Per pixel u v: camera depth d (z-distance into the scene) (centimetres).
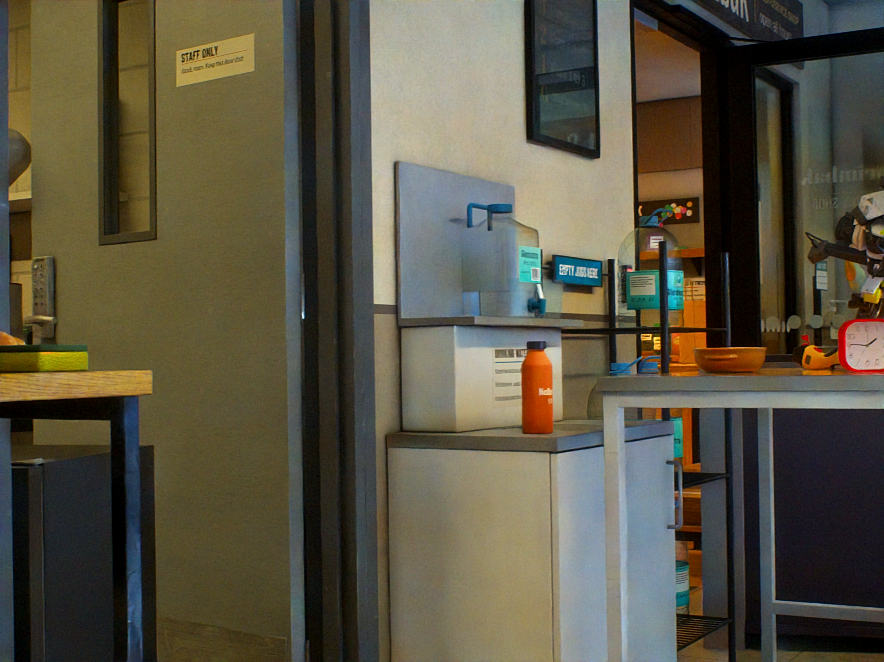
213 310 299.7
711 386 256.1
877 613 346.2
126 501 155.3
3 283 201.9
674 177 676.2
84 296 328.3
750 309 494.3
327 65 285.1
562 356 372.3
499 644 278.5
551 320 320.4
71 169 331.9
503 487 278.4
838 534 390.5
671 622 324.3
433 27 316.1
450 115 322.0
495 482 279.4
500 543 278.6
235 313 295.3
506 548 277.9
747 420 400.3
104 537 234.4
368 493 285.7
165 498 309.3
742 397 254.0
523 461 276.0
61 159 334.5
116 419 156.0
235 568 294.8
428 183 309.4
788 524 394.6
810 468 393.1
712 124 508.6
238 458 294.4
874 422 388.2
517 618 276.3
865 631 387.9
